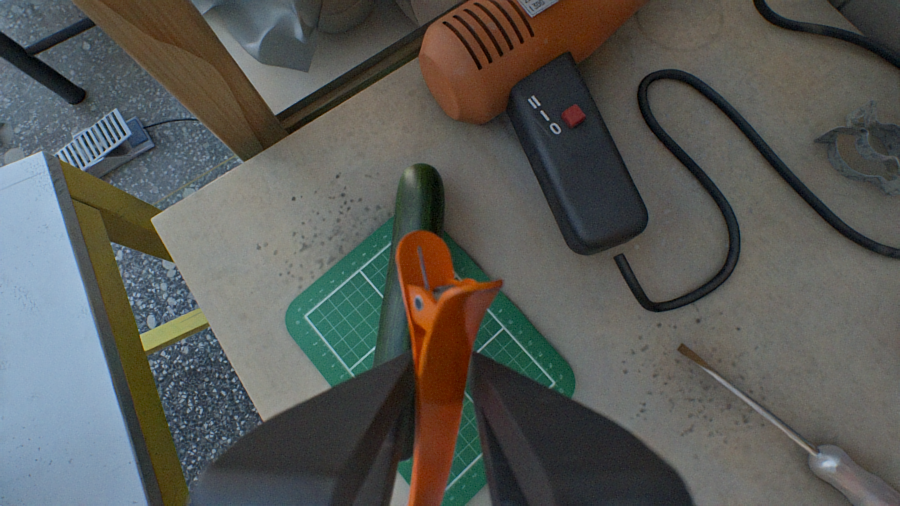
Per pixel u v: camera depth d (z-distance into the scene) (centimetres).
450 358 12.5
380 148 37.1
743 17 39.4
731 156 36.5
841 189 35.7
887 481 31.0
